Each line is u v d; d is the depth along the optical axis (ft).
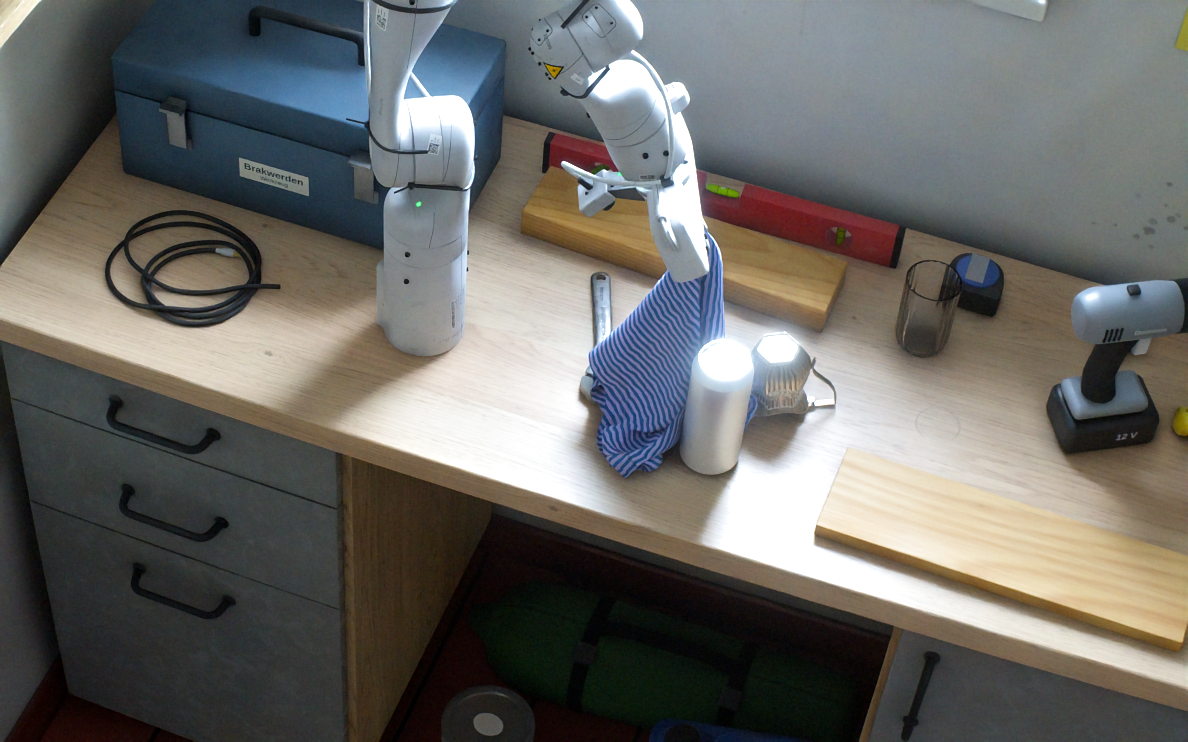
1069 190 8.463
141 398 8.506
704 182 8.798
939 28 8.213
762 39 8.579
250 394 8.164
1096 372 7.796
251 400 8.144
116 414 8.642
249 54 8.592
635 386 7.971
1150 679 7.269
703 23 8.641
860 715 10.624
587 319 8.460
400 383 8.215
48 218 8.807
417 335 8.232
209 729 10.035
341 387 8.196
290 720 9.693
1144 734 7.574
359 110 8.367
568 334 8.403
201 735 10.104
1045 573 7.524
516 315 8.470
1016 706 7.736
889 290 8.590
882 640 10.645
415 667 10.419
